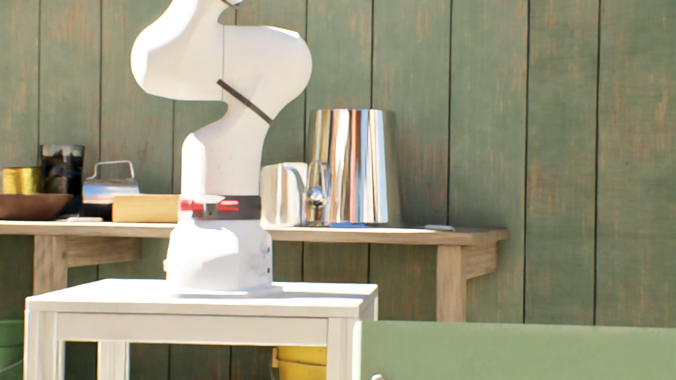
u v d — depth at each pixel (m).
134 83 2.646
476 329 0.950
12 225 2.304
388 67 2.500
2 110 2.728
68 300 1.719
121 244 2.546
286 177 2.206
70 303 1.719
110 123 2.660
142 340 1.711
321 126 2.297
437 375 0.949
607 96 2.385
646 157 2.365
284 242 2.555
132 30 2.648
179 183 2.617
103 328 1.716
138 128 2.643
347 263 2.519
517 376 0.945
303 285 2.039
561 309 2.405
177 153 2.618
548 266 2.412
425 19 2.480
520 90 2.429
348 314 1.684
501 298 2.436
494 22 2.444
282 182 2.205
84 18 2.676
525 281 2.424
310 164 2.285
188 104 2.612
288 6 2.556
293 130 2.552
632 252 2.371
